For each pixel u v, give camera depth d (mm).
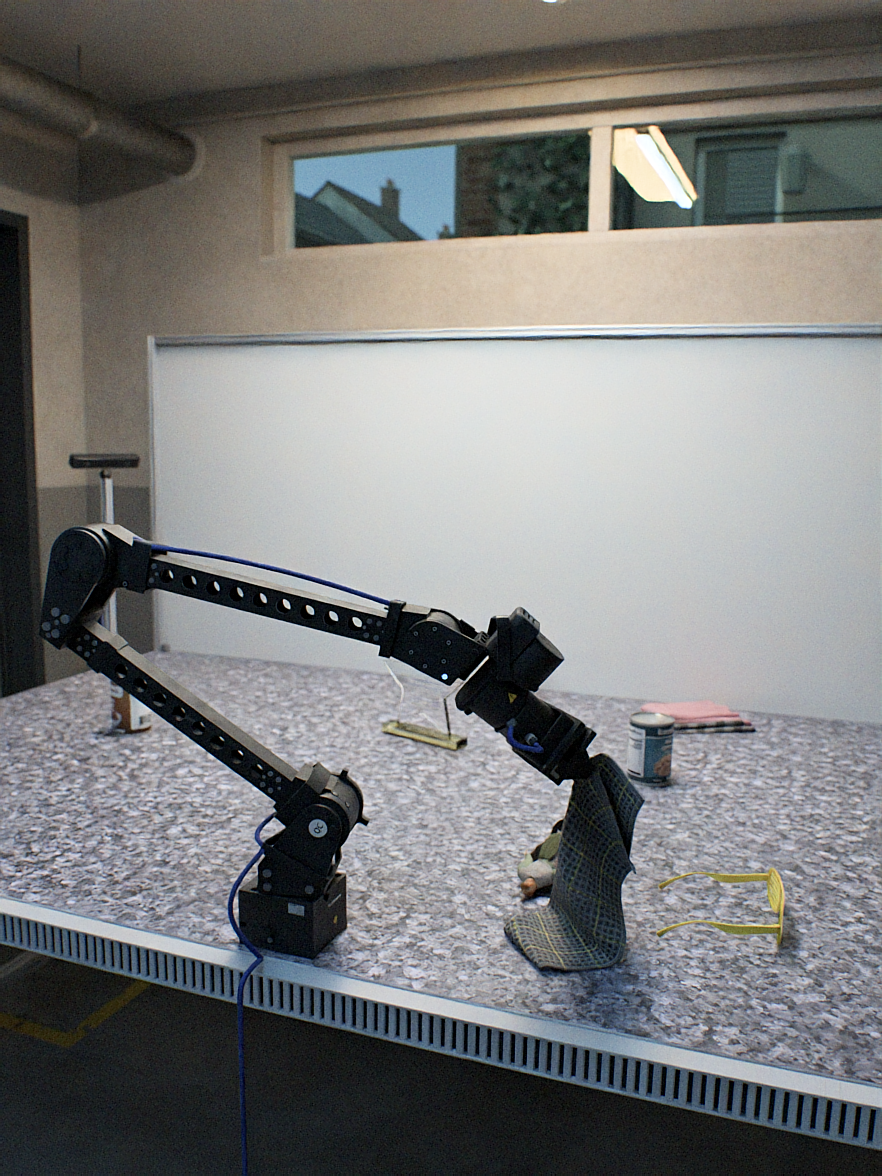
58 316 3454
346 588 1076
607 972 1100
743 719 2047
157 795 1615
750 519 2125
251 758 1128
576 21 2635
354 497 2437
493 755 1852
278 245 3331
